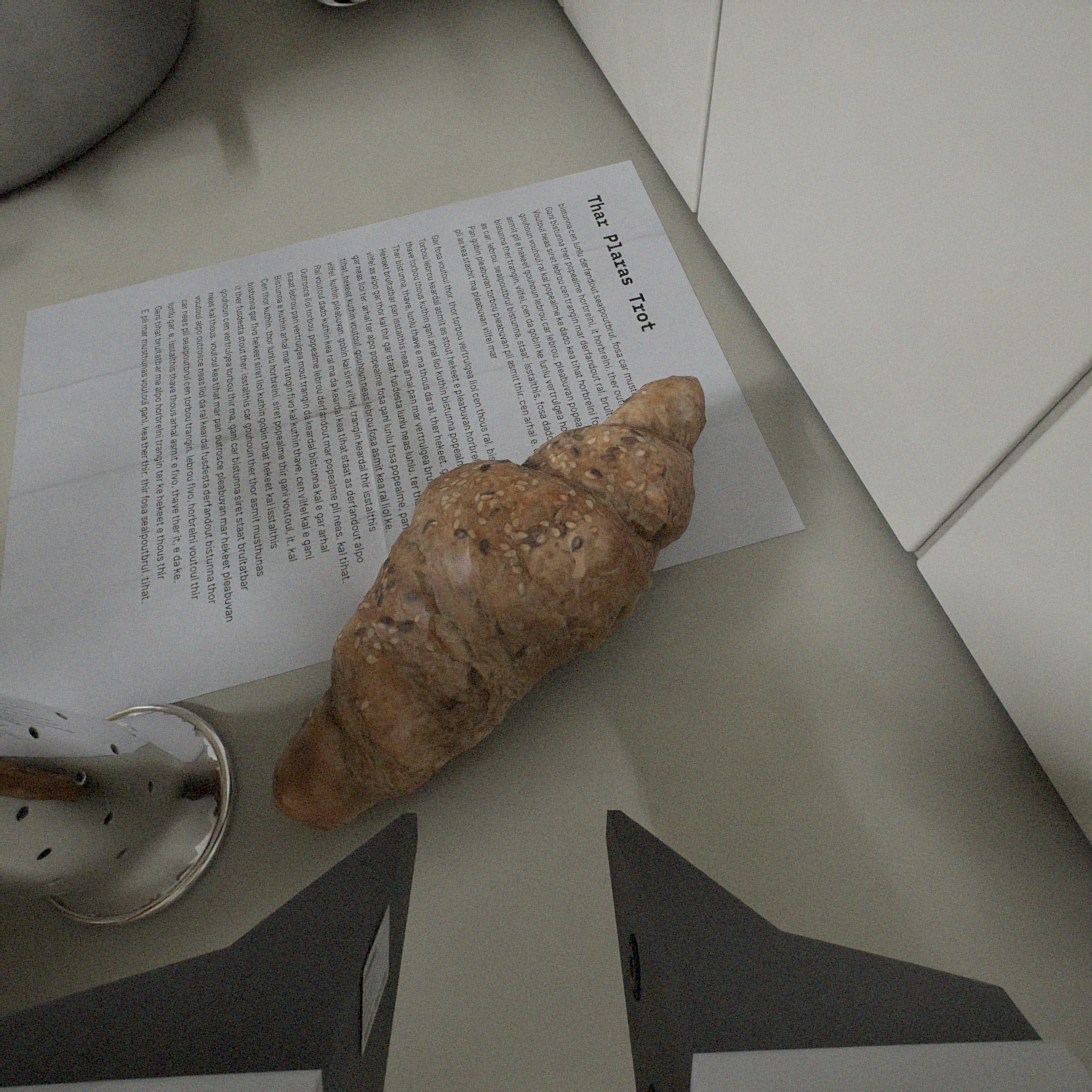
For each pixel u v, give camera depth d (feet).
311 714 0.578
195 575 0.730
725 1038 0.232
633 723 0.636
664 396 0.670
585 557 0.558
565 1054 0.533
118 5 0.992
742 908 0.308
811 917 0.560
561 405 0.787
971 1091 0.210
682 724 0.632
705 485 0.731
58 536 0.763
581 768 0.622
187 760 0.610
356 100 1.052
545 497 0.570
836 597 0.671
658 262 0.867
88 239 0.965
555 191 0.934
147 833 0.555
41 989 0.579
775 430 0.754
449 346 0.834
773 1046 0.230
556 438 0.641
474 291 0.869
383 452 0.778
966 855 0.570
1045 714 0.552
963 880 0.563
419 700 0.550
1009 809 0.582
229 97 1.079
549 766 0.625
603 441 0.614
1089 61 0.351
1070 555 0.472
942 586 0.631
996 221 0.436
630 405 0.672
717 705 0.637
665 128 0.868
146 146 1.042
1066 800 0.563
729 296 0.837
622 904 0.359
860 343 0.624
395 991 0.341
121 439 0.813
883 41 0.475
